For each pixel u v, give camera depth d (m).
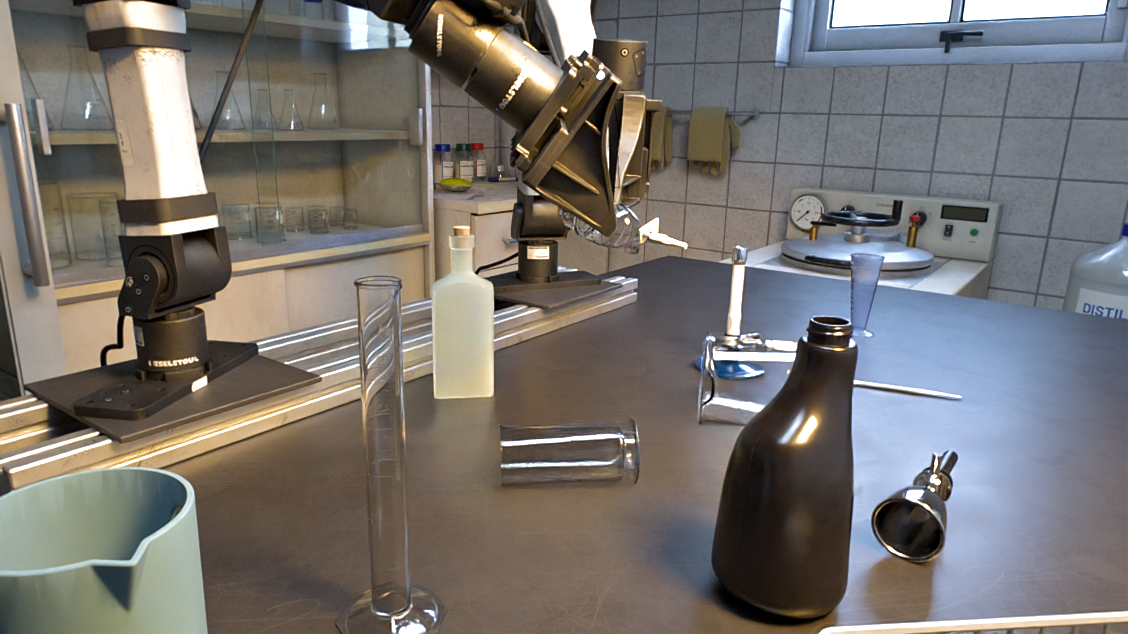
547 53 1.050
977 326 1.189
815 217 2.176
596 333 1.104
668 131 2.493
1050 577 0.534
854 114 2.190
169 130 0.661
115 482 0.356
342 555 0.541
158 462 0.660
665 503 0.624
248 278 1.793
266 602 0.488
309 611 0.480
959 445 0.749
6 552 0.329
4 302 1.264
